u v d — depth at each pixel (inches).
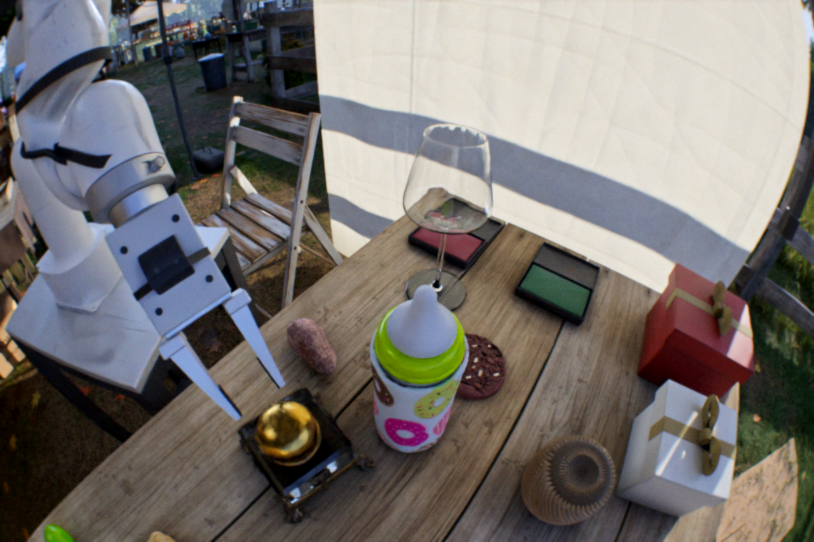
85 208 8.79
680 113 22.17
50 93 6.13
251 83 179.74
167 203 8.81
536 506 9.67
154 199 8.59
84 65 6.31
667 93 22.06
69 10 5.03
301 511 10.52
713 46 16.70
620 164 28.37
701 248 26.22
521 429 13.41
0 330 34.36
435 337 8.63
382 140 44.21
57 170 7.25
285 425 9.88
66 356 13.09
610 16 21.39
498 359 15.70
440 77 35.11
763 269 20.95
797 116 12.85
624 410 13.70
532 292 18.73
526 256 21.92
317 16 38.65
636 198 29.03
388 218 52.44
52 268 14.01
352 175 52.04
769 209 19.28
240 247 40.34
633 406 13.81
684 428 9.58
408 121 40.69
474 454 12.67
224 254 21.60
